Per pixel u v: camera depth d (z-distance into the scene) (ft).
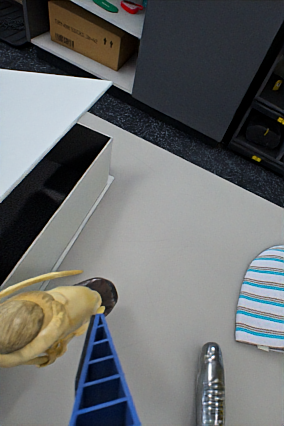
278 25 3.585
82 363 0.324
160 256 1.148
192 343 1.007
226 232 1.354
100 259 1.046
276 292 1.185
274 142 5.333
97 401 0.301
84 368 0.309
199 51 4.038
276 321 1.112
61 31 4.630
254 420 0.947
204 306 1.102
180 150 5.057
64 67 4.954
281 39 4.658
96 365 0.321
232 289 1.193
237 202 1.499
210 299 1.129
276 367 1.079
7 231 0.960
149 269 1.099
